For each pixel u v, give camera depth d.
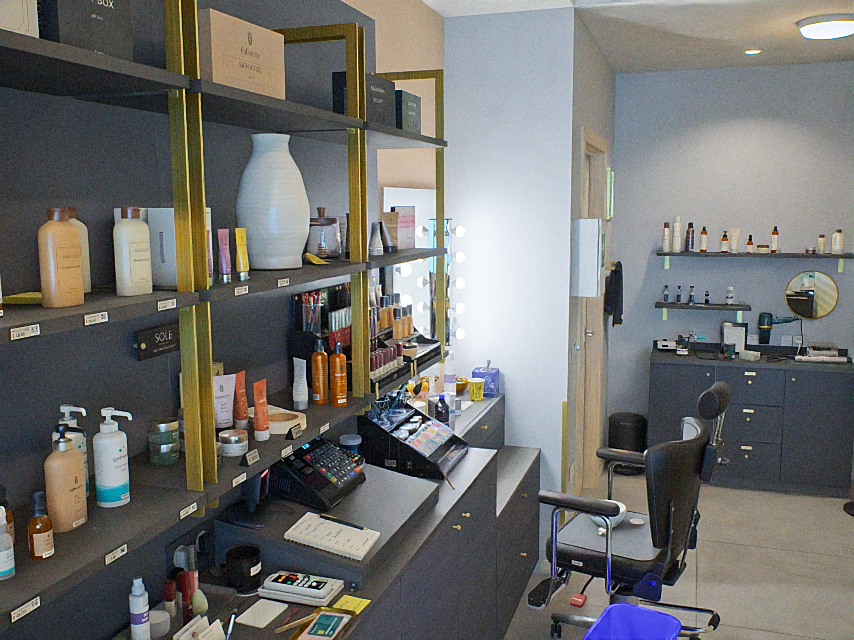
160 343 1.756
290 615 1.771
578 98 3.770
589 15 3.701
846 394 4.812
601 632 2.766
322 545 1.933
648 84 5.309
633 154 5.398
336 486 2.199
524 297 3.779
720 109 5.192
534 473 3.719
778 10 3.629
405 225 2.803
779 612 3.556
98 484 1.417
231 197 2.040
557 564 3.059
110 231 1.622
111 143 1.615
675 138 5.301
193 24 1.427
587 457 5.096
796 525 4.514
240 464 1.642
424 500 2.315
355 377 2.224
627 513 3.349
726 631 3.401
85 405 1.573
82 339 1.558
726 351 5.055
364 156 2.179
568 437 3.873
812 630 3.405
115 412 1.413
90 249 1.570
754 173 5.179
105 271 1.612
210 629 1.619
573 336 3.908
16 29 1.161
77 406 1.552
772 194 5.162
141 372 1.730
